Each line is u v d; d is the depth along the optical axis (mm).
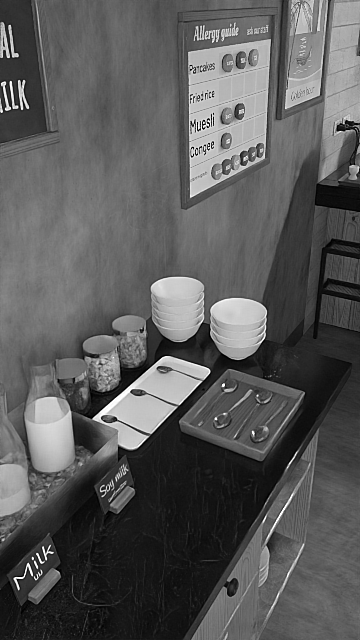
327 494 2286
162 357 1570
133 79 1466
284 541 1935
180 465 1225
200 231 1969
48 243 1339
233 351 1527
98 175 1436
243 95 1989
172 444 1283
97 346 1421
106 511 1105
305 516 1867
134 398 1426
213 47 1746
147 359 1589
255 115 2108
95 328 1577
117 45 1384
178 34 1583
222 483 1177
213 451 1261
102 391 1453
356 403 2792
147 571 999
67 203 1363
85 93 1328
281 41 2159
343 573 1972
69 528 1084
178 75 1635
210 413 1356
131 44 1427
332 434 2598
